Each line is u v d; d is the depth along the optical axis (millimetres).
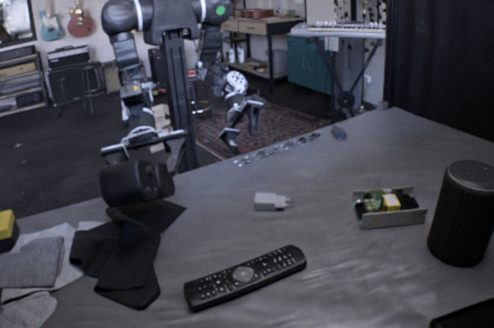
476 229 375
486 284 367
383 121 962
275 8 4495
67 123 3642
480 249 386
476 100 771
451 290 370
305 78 3609
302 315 385
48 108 4299
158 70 4881
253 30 4042
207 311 407
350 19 3210
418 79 949
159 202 668
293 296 418
